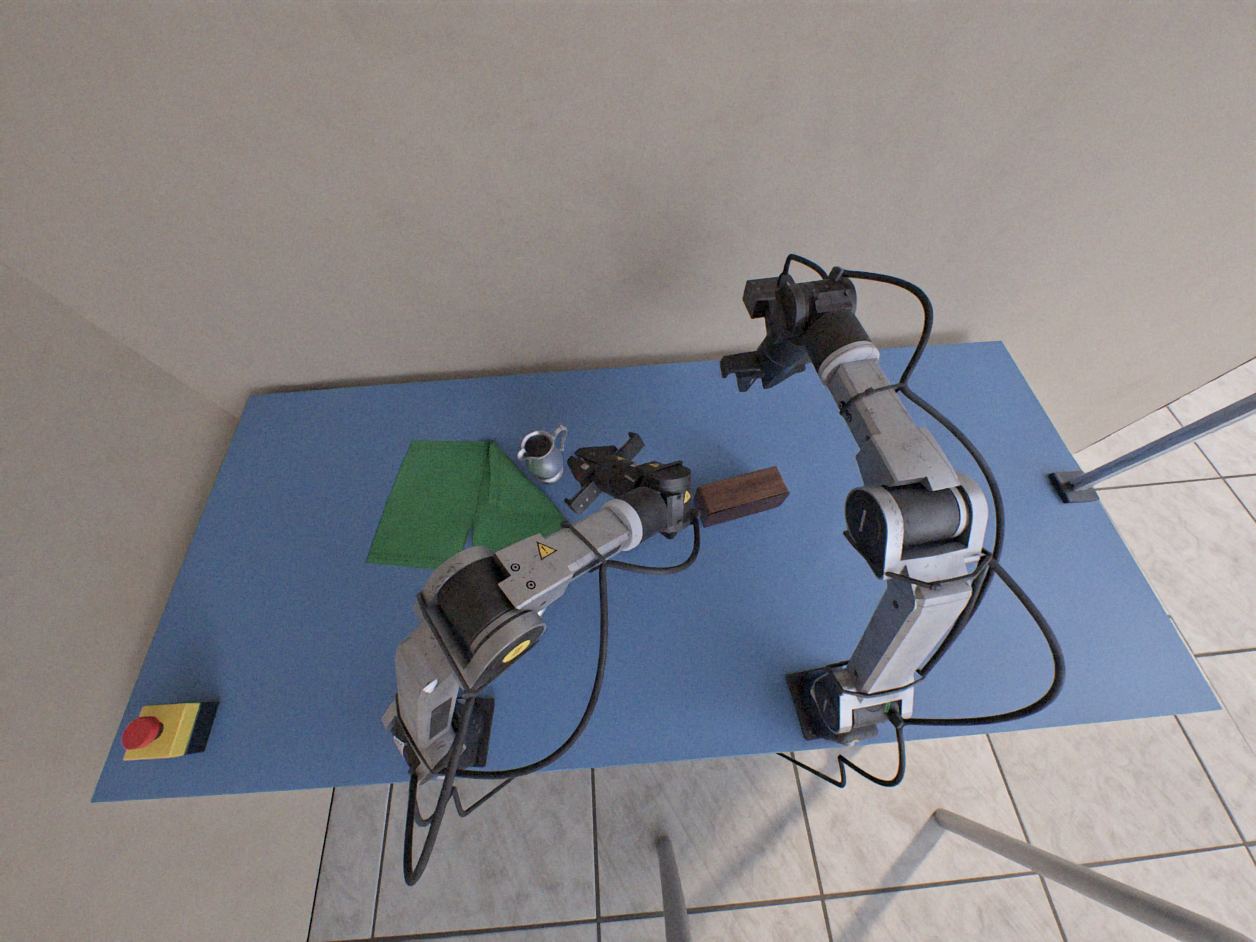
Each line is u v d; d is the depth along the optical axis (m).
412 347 0.871
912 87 0.538
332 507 0.786
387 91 0.499
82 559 0.706
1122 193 0.690
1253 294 0.928
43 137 0.505
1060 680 0.367
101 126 0.501
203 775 0.602
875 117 0.566
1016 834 1.150
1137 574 0.695
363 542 0.754
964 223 0.719
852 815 1.181
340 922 1.104
